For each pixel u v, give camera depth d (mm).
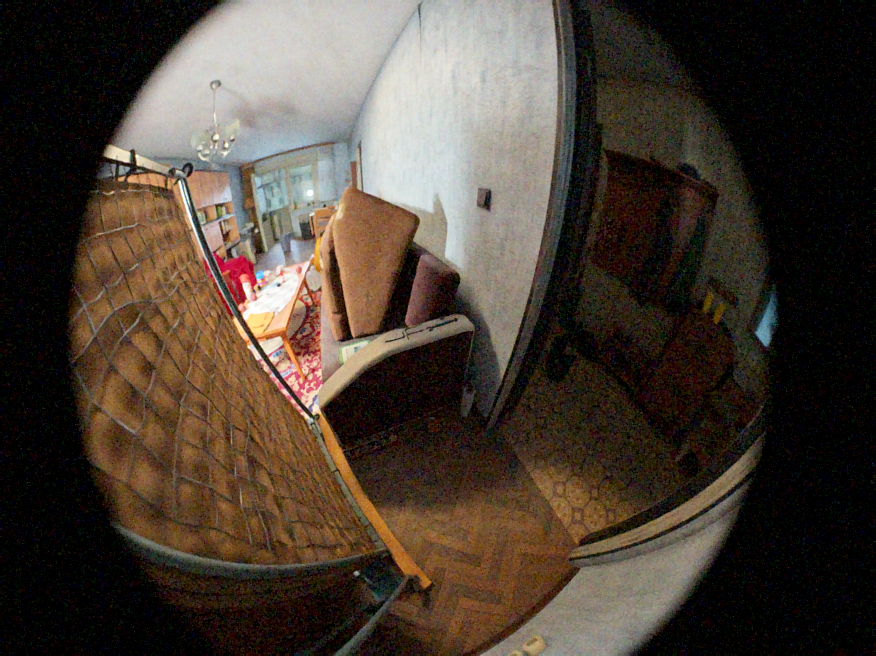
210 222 2021
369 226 902
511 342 839
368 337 1258
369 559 494
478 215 837
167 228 211
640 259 1018
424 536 743
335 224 847
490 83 475
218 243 2349
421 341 886
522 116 445
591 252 1582
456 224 1016
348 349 1073
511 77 390
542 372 1536
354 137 3456
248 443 346
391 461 1046
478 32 354
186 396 198
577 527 646
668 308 879
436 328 939
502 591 498
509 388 991
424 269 1077
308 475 574
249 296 1373
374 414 1010
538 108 381
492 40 340
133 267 94
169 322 194
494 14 244
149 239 139
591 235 1525
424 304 1086
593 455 942
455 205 975
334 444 1061
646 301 1117
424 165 1145
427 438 1161
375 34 737
